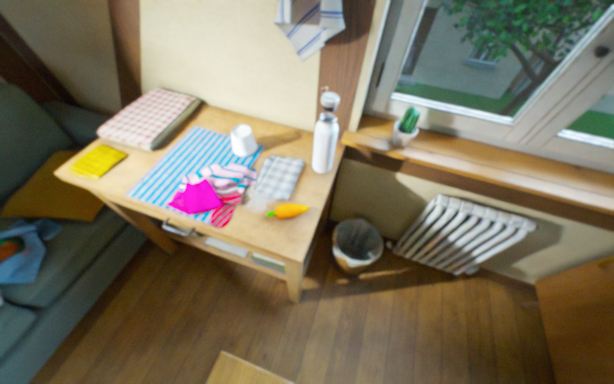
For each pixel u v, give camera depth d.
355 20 0.663
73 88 1.390
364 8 0.636
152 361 1.190
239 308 1.346
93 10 0.928
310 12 0.685
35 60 1.301
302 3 0.671
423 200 1.134
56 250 1.059
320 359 1.222
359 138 0.938
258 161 0.917
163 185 0.827
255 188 0.823
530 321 1.366
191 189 0.794
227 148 0.946
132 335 1.251
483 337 1.310
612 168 0.868
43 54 1.240
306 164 0.917
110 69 1.157
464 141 0.952
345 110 0.896
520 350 1.280
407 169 1.017
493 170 0.864
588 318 0.994
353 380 1.177
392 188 1.142
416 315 1.361
